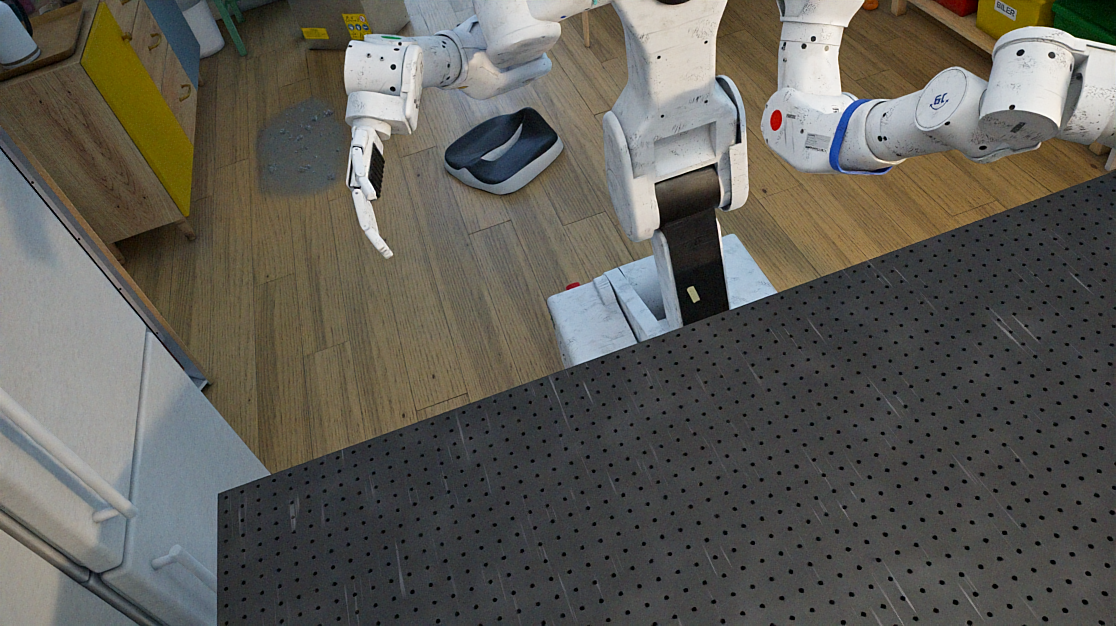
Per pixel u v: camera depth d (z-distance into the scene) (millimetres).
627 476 1078
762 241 2509
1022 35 797
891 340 1149
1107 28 2361
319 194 3150
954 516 955
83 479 1180
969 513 954
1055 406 1028
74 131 2610
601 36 3590
